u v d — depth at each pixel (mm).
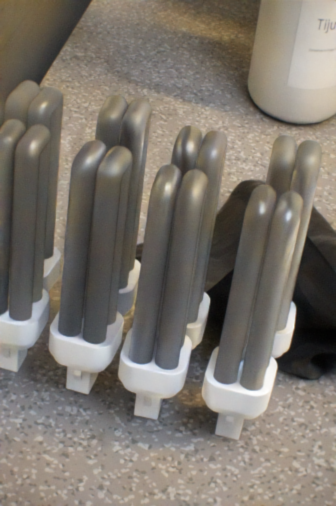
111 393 643
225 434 624
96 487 588
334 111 902
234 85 933
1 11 934
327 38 847
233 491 595
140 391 611
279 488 600
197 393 650
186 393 649
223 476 603
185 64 952
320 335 677
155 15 1019
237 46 988
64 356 616
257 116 898
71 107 879
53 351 618
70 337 611
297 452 622
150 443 616
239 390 593
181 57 961
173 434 623
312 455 621
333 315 649
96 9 1017
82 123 863
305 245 630
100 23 996
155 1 1042
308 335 674
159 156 838
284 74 868
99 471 596
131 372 601
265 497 594
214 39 994
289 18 843
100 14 1010
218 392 596
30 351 662
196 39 991
